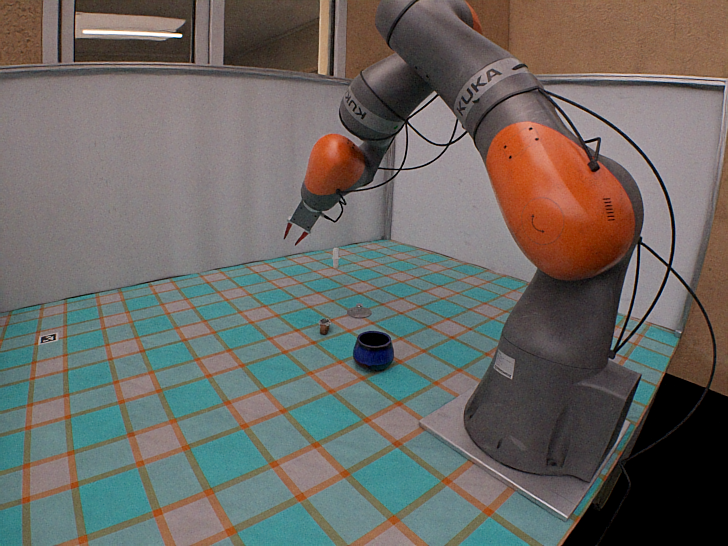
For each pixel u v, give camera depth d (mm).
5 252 913
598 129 1032
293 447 572
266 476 511
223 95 1222
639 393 682
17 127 854
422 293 1209
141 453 525
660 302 974
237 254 1423
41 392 627
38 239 970
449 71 527
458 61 513
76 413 588
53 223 992
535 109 451
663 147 886
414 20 518
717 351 1705
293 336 922
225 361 801
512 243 1357
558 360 477
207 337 896
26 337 818
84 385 669
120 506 426
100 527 388
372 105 698
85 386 666
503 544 403
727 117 717
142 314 995
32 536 350
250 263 1456
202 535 406
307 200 950
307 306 1093
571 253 400
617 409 441
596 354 473
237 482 495
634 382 454
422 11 511
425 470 531
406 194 1730
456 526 434
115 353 794
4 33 798
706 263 1706
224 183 1320
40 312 960
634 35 1729
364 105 703
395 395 711
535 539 404
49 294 1024
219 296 1140
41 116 888
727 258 1610
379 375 775
